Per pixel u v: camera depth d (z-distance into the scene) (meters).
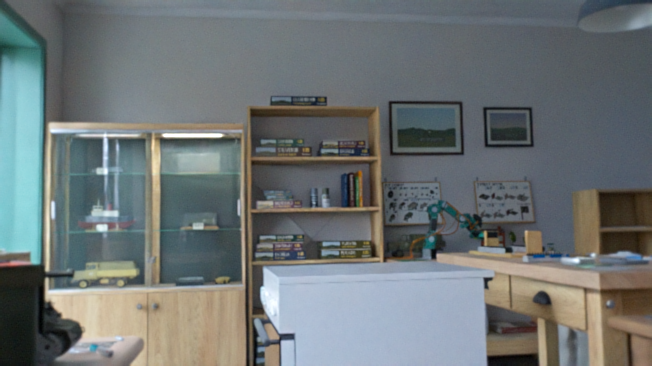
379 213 4.115
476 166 4.564
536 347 3.925
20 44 3.689
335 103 4.457
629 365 2.289
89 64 4.245
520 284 2.073
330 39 4.490
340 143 4.163
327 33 4.491
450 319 1.666
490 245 2.734
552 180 4.637
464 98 4.594
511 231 4.433
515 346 3.907
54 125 3.780
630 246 4.316
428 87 4.562
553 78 4.703
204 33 4.369
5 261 0.757
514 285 2.119
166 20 4.340
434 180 4.512
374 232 4.274
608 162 4.710
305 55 4.456
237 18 4.410
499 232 4.417
